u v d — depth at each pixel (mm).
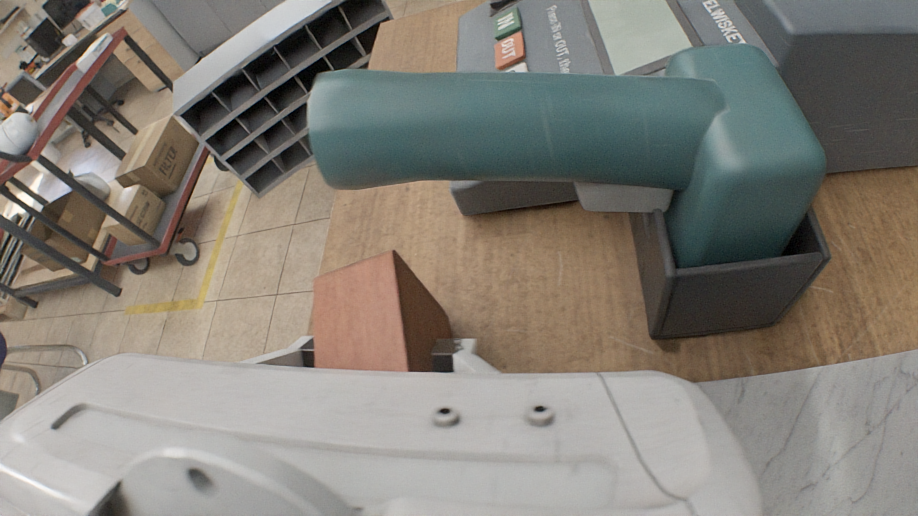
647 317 191
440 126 124
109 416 102
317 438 92
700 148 116
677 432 79
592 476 77
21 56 3196
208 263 1721
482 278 243
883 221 174
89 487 70
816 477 137
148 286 1812
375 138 126
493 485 78
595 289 218
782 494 140
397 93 124
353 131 124
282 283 1516
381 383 116
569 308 218
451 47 363
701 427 76
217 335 1508
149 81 2895
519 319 224
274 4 2481
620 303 210
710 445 69
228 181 1963
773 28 141
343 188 148
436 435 92
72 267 1634
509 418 96
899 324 150
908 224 167
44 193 3173
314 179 1732
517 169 134
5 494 74
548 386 108
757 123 107
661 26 190
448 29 380
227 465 64
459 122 122
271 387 116
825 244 120
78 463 77
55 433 88
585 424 90
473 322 232
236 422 98
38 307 2205
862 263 170
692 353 186
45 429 89
